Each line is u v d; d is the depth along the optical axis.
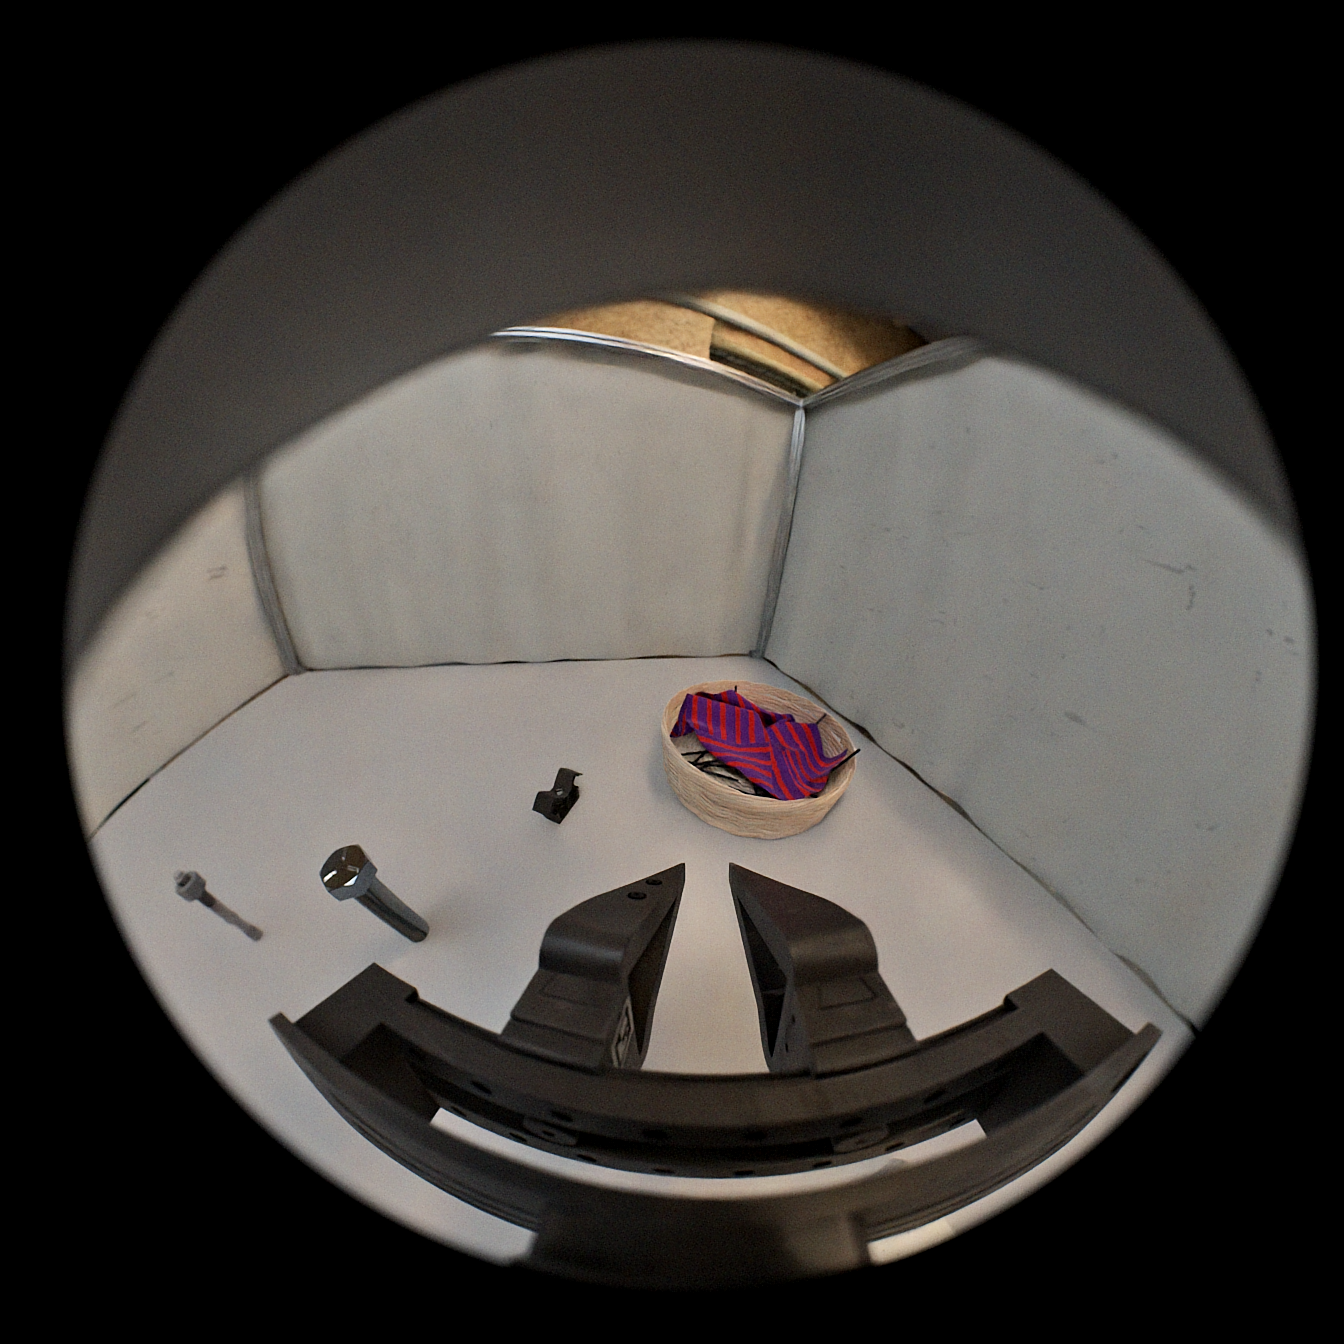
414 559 0.405
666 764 0.330
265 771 0.162
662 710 0.465
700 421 0.478
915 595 0.370
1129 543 0.106
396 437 0.301
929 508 0.324
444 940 0.126
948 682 0.324
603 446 0.445
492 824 0.229
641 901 0.067
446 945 0.123
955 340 0.188
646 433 0.459
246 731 0.187
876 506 0.407
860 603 0.463
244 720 0.199
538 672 0.529
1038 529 0.192
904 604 0.388
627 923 0.053
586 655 0.612
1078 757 0.161
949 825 0.267
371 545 0.357
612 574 0.554
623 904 0.064
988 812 0.251
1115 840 0.111
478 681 0.464
